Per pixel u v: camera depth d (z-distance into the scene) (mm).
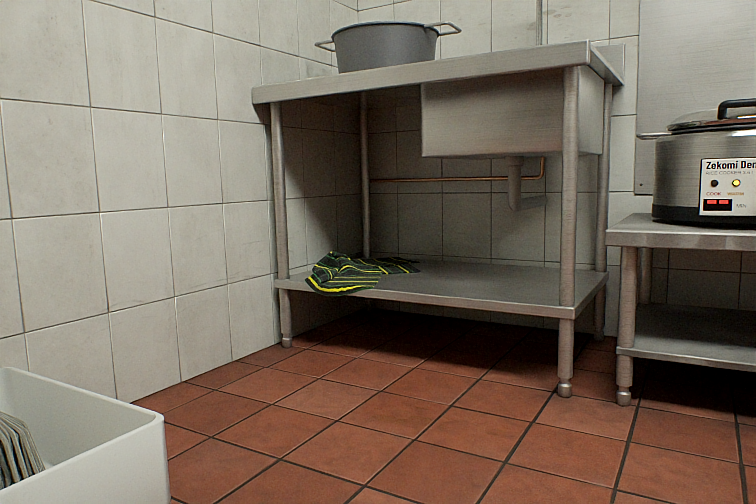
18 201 1171
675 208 1324
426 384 1518
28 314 1200
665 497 957
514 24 1950
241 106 1727
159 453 864
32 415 1099
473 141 1487
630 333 1311
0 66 1127
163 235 1498
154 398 1463
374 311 2365
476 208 2110
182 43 1521
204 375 1631
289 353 1820
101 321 1352
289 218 1955
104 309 1357
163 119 1480
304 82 1643
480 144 1478
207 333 1650
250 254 1793
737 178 1171
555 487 1001
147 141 1440
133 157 1407
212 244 1651
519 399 1402
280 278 1844
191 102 1558
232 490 1021
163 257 1501
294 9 1924
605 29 1800
